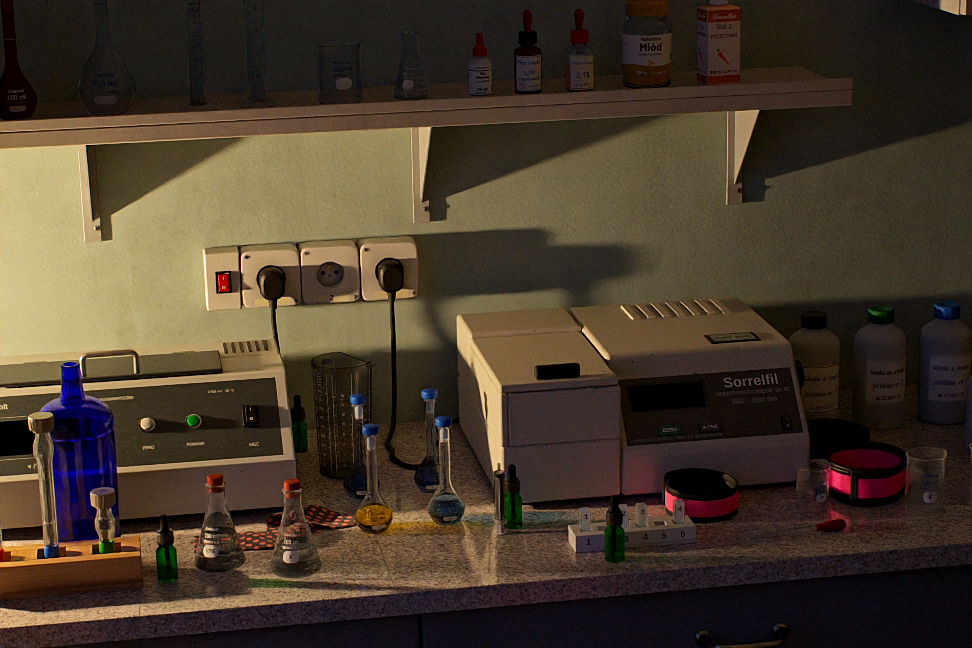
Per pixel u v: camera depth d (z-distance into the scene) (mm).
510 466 2678
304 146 2990
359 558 2607
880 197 3163
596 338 2887
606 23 3019
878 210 3168
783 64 3082
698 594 2591
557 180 3068
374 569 2572
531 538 2660
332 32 2954
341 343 3076
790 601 2616
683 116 3076
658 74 2905
